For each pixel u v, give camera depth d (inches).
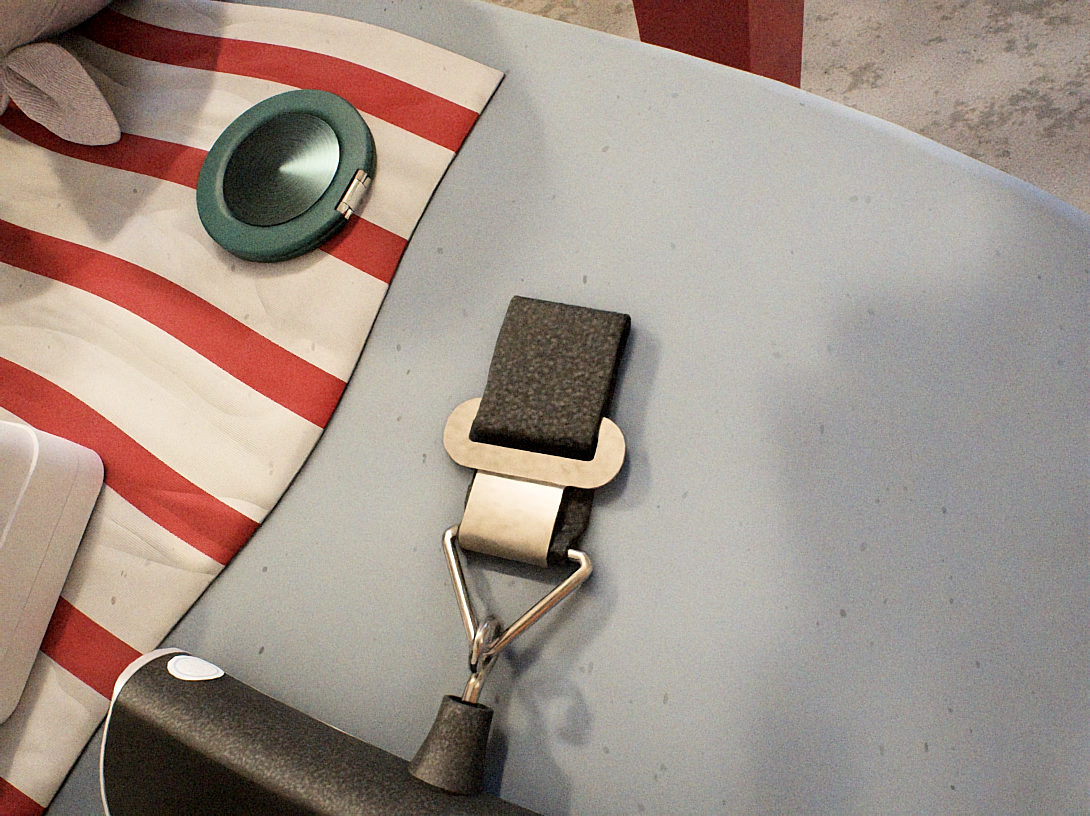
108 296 9.90
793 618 6.62
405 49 9.84
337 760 6.44
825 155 7.89
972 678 6.13
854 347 7.20
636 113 8.66
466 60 9.50
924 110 44.61
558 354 7.69
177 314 9.49
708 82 8.54
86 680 8.20
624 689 6.80
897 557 6.55
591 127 8.77
